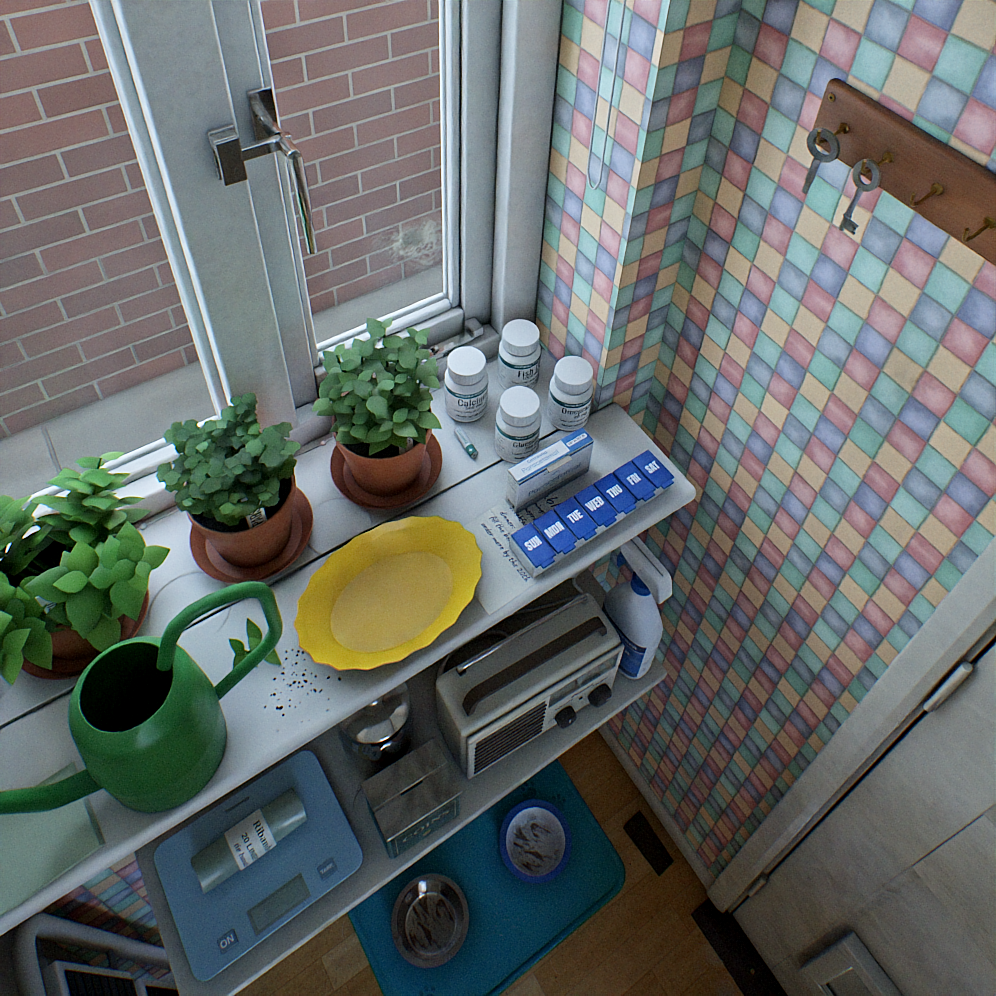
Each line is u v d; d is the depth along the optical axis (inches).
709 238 36.74
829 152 29.17
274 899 40.36
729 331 37.89
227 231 30.70
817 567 38.72
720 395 40.17
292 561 35.54
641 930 61.33
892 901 44.25
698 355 40.49
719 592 46.78
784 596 41.73
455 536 36.63
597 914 61.84
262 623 34.39
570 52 34.13
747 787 52.41
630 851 64.74
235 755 30.95
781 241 33.22
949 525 31.28
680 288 39.77
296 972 58.52
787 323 34.60
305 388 39.96
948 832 37.76
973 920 38.55
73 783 28.32
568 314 42.12
